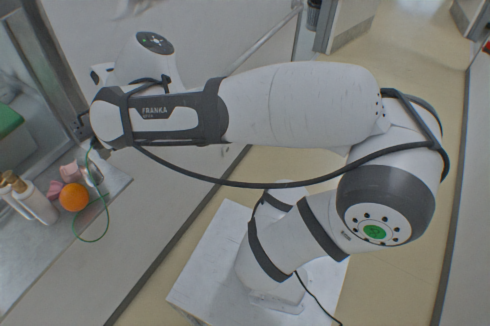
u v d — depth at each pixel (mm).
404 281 1594
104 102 410
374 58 3017
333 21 2728
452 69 2978
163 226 1482
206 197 1824
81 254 994
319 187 1984
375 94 298
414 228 267
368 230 287
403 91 2681
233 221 987
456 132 2364
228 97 344
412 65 2973
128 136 402
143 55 459
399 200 261
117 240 1164
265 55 1694
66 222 758
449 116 2488
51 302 940
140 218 1252
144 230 1327
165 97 364
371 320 1466
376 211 273
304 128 318
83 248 992
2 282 645
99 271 1136
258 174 2039
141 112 385
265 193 608
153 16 829
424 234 1778
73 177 827
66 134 883
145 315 1459
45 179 841
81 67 696
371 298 1538
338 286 860
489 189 1509
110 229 1091
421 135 306
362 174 288
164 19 874
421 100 358
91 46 694
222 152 1733
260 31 1497
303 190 631
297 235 484
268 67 352
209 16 1065
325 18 2739
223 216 997
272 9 1506
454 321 1246
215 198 1909
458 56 3166
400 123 318
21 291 637
